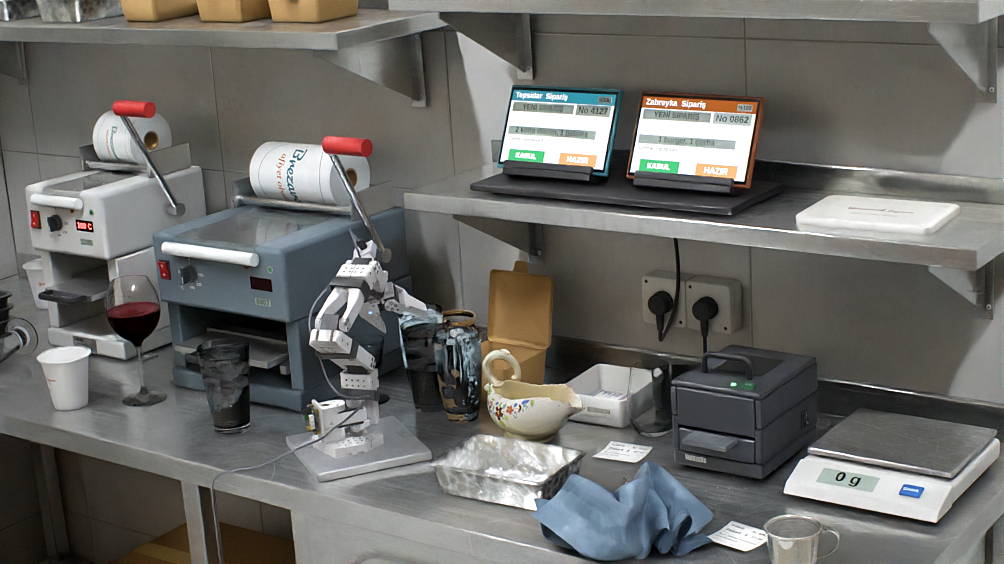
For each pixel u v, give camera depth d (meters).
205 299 2.837
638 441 2.564
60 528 3.926
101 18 3.152
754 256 2.656
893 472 2.269
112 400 2.920
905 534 2.169
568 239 2.871
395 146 3.053
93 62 3.501
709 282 2.676
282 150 2.954
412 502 2.390
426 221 3.055
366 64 2.844
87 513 3.935
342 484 2.474
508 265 2.966
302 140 3.191
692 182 2.471
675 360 2.770
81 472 3.907
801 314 2.631
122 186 3.090
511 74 2.853
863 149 2.493
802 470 2.320
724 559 2.137
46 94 3.623
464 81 2.918
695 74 2.635
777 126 2.571
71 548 4.013
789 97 2.546
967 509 2.230
